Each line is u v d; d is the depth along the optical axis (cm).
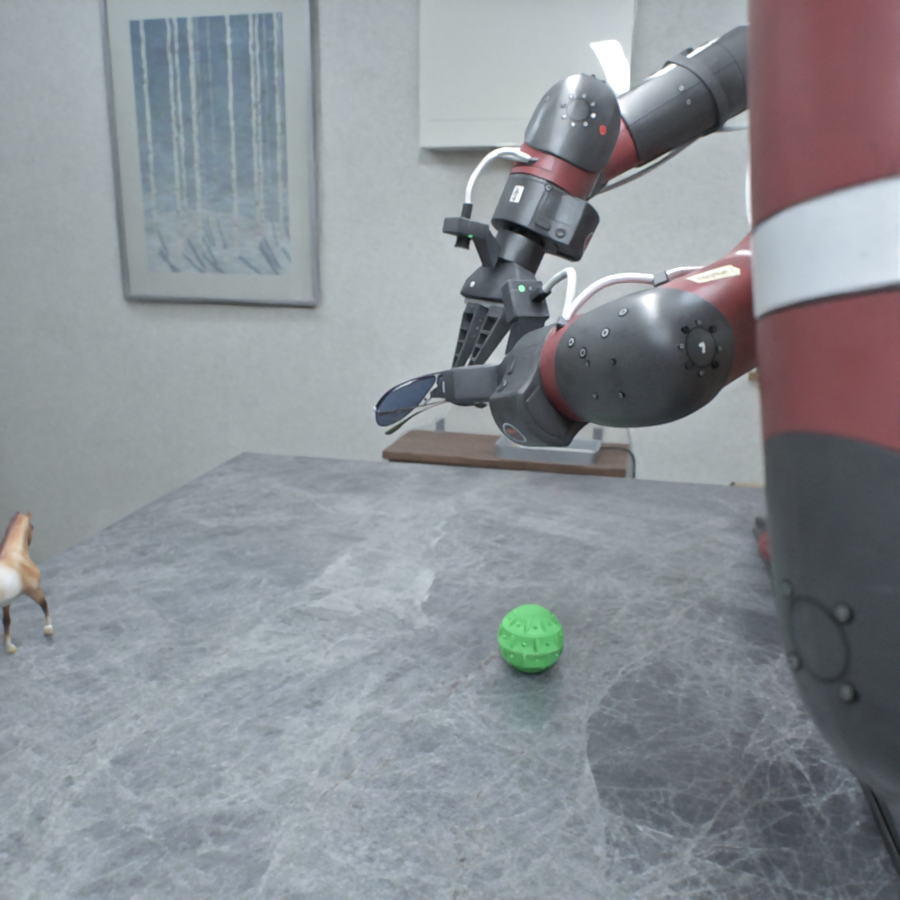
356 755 79.0
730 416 195.1
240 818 70.3
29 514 100.5
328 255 209.2
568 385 59.6
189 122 208.5
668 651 99.7
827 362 25.7
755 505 155.1
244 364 222.0
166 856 65.9
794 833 69.3
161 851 66.4
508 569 123.7
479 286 89.4
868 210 24.5
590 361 56.9
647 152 100.1
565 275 65.8
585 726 84.1
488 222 197.8
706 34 177.4
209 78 204.6
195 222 214.5
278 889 62.7
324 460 182.5
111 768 76.6
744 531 141.2
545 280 197.8
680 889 63.2
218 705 87.1
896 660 24.7
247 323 219.0
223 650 98.6
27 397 241.2
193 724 83.6
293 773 76.2
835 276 25.3
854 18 24.7
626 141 99.3
